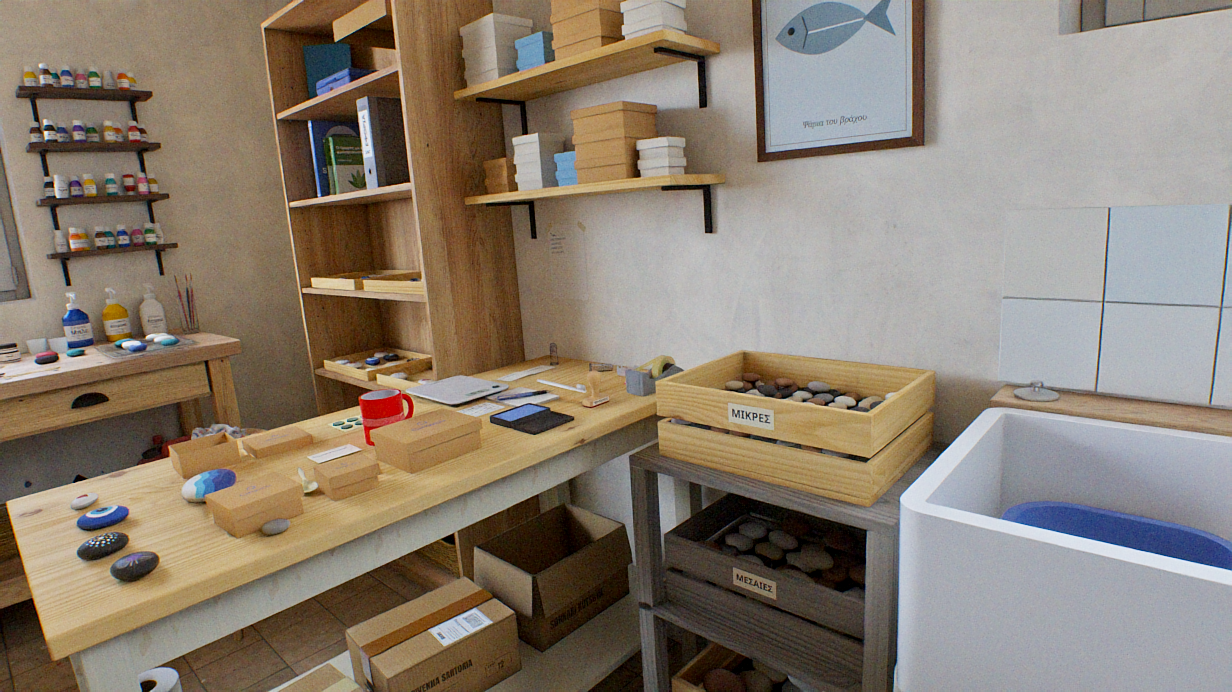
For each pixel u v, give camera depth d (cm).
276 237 301.8
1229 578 55.6
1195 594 56.7
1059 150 103.2
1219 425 88.1
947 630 73.8
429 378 216.1
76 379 195.4
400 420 127.8
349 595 219.9
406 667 126.3
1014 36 104.2
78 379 195.8
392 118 196.4
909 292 124.1
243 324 294.4
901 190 121.5
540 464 126.1
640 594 135.1
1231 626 55.2
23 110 229.4
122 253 257.4
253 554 85.8
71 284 245.6
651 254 165.3
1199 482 87.5
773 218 140.5
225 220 285.0
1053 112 102.7
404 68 168.8
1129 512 94.0
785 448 109.1
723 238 150.0
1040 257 107.2
